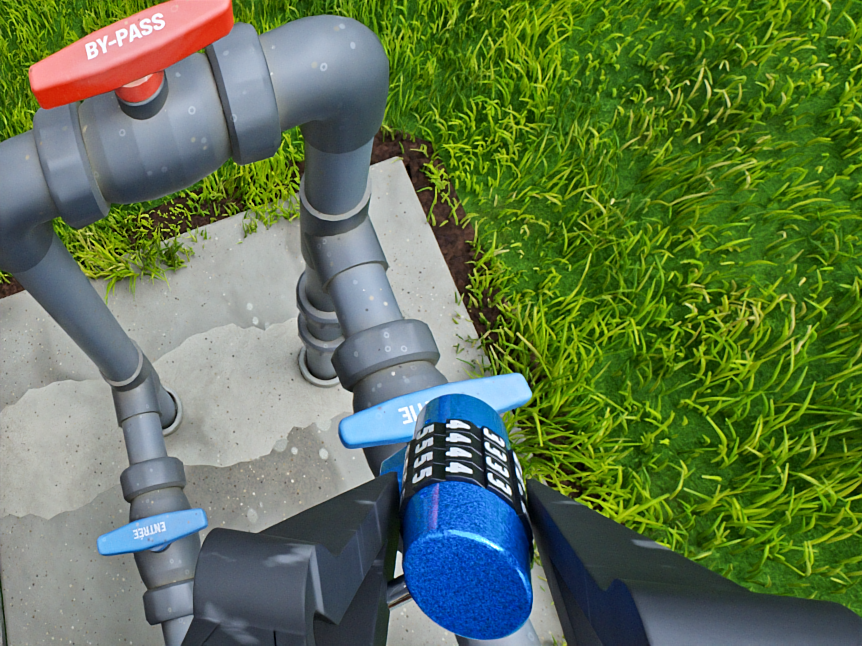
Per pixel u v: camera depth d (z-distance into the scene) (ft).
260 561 0.390
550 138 3.541
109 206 1.611
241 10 4.224
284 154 3.877
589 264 3.311
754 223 3.205
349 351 1.897
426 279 3.434
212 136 1.452
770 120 3.321
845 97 3.235
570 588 0.438
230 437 3.436
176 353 3.658
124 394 2.831
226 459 3.415
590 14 3.605
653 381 3.105
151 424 2.791
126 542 2.448
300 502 3.267
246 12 4.212
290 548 0.390
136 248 3.915
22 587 3.502
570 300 3.214
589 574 0.388
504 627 0.466
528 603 0.456
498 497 0.500
